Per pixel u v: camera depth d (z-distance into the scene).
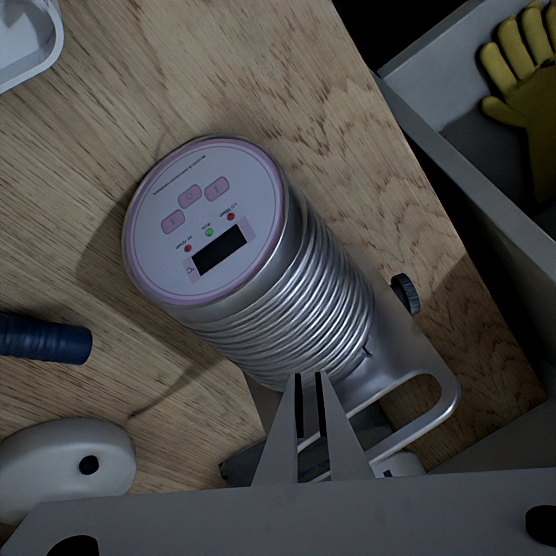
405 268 0.472
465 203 0.523
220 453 0.565
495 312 0.556
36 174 0.321
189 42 0.301
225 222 0.303
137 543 0.076
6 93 0.289
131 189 0.345
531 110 0.708
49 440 0.442
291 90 0.336
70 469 0.448
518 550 0.068
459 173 0.510
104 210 0.349
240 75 0.321
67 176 0.327
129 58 0.297
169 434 0.518
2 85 0.264
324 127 0.360
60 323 0.395
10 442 0.446
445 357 0.581
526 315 0.642
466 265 0.495
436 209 0.439
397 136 0.382
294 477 0.142
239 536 0.075
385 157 0.391
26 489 0.444
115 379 0.449
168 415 0.499
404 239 0.449
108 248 0.368
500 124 0.727
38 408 0.443
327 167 0.381
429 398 0.625
